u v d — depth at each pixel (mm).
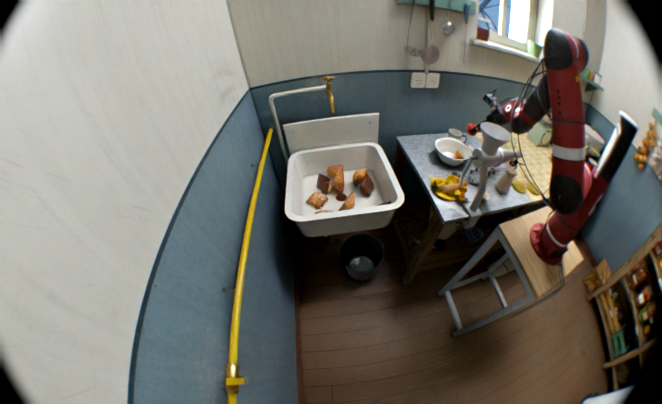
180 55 381
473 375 820
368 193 1058
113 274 199
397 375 949
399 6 660
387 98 1007
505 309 603
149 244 290
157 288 285
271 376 656
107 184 211
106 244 198
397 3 650
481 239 1243
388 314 1232
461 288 1249
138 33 227
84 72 138
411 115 1081
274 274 997
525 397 548
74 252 139
